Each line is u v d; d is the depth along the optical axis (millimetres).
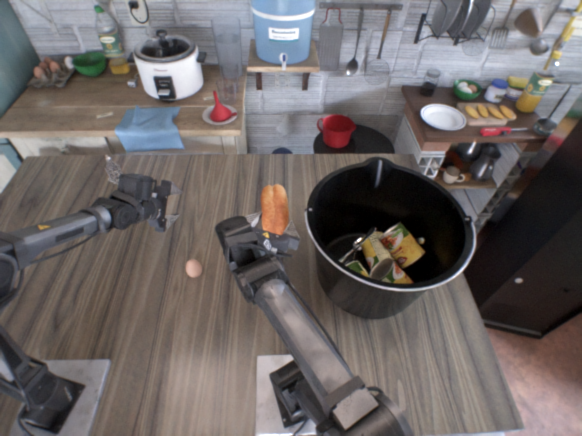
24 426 684
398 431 365
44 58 1468
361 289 722
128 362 789
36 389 596
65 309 868
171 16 1421
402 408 744
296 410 589
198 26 1462
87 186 1154
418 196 889
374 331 856
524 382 1520
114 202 720
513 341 1643
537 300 1455
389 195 936
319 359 428
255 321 864
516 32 1495
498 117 1491
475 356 821
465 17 1267
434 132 1442
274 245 685
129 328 842
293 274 956
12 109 1312
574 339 1655
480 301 1566
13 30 1360
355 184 913
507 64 1609
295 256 995
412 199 906
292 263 979
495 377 790
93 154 1342
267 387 749
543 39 1515
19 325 836
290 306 492
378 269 878
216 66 1572
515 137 1439
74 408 709
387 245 897
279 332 474
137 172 1205
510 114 1507
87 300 886
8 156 1393
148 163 1238
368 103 1782
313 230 736
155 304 885
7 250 503
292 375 608
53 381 633
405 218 952
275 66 1337
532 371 1552
